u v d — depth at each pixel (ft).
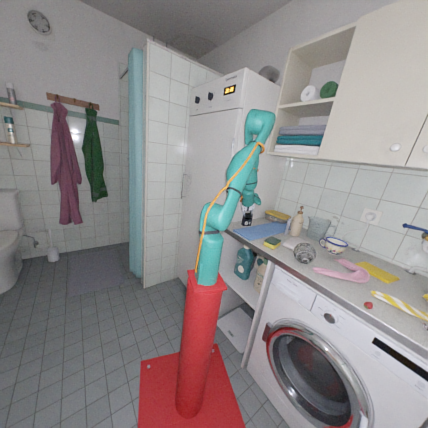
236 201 2.133
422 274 2.991
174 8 5.059
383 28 2.452
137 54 4.044
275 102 3.855
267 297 3.288
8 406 2.988
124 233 8.218
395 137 2.446
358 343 2.203
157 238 5.514
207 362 2.778
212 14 5.091
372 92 2.594
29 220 6.162
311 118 4.214
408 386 1.888
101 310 4.889
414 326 1.911
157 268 5.879
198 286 2.323
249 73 3.256
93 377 3.494
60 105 5.536
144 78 4.155
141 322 4.706
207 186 4.417
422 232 2.965
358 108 2.735
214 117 3.982
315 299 2.584
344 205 3.811
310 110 3.726
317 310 2.569
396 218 3.196
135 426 2.957
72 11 5.235
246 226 4.118
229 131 3.638
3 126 5.172
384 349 2.008
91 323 4.510
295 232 3.882
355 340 2.226
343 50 3.332
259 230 3.903
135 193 5.042
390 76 2.436
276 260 2.907
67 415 2.977
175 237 5.894
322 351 2.420
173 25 5.757
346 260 3.005
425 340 1.759
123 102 6.616
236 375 3.834
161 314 5.008
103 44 5.833
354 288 2.411
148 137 4.442
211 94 3.913
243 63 5.691
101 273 6.216
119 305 5.111
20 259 5.912
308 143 3.480
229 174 2.154
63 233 6.853
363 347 2.165
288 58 3.594
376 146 2.607
